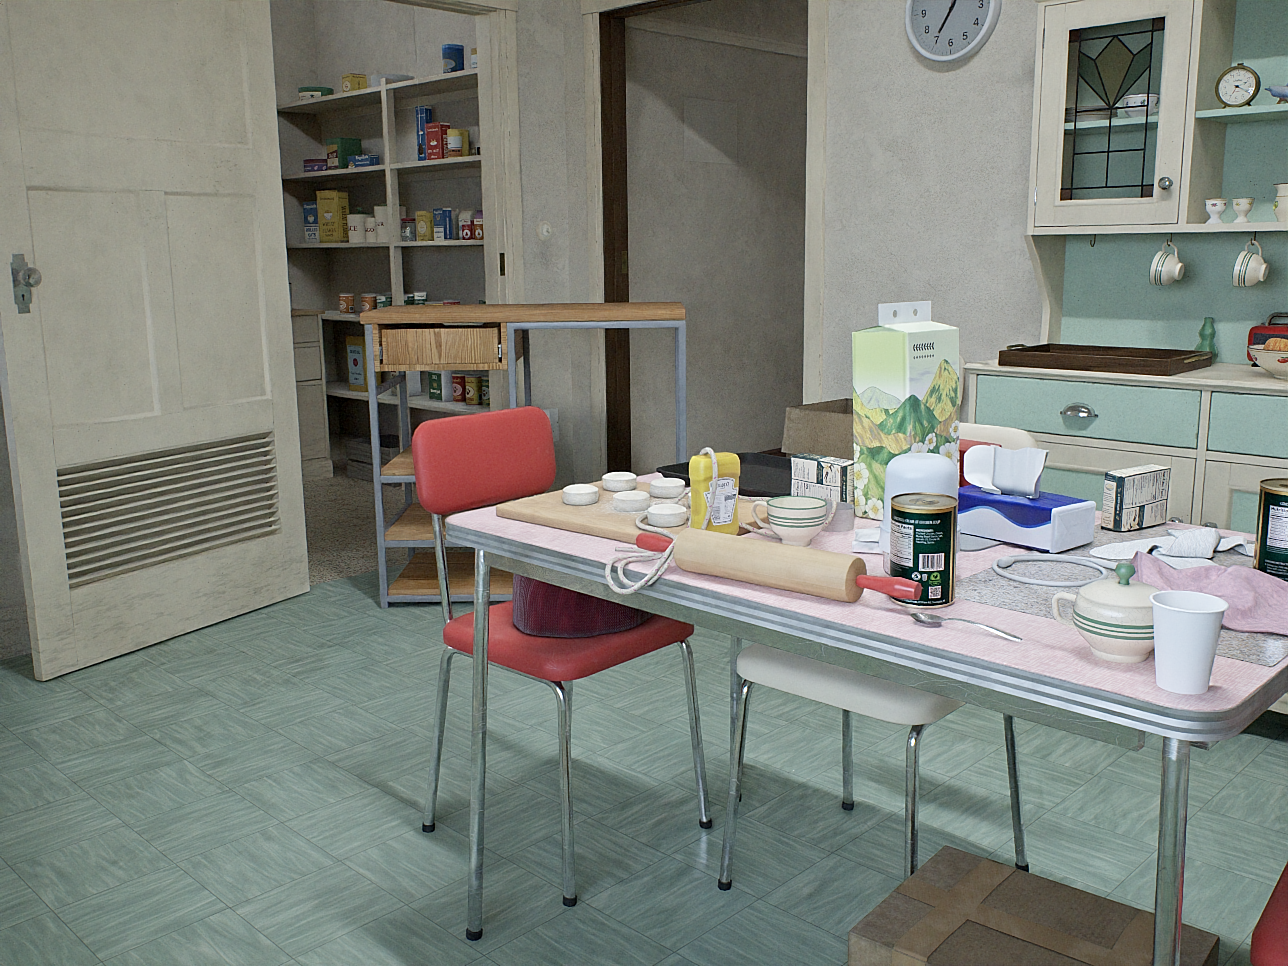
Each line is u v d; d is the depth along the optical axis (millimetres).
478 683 1951
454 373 5679
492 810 2512
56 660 3309
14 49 3070
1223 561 1593
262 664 3418
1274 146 2960
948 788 2588
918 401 1790
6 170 3066
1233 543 1634
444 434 2320
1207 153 2960
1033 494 1713
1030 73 3406
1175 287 3170
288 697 3162
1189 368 2911
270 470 3952
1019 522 1668
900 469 1491
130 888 2220
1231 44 2983
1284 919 1257
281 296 3898
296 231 6444
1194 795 2541
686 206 5364
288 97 6313
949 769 2681
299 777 2680
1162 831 1167
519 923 2090
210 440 3705
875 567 1588
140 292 3454
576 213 4824
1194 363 2932
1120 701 1134
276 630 3723
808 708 3044
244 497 3992
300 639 3634
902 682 1352
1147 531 1763
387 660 3438
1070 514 1641
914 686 1342
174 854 2344
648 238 5216
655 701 3104
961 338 3683
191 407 3638
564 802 2122
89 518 3378
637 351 5255
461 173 5628
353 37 6129
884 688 1924
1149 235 3198
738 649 2446
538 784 2631
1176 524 1809
